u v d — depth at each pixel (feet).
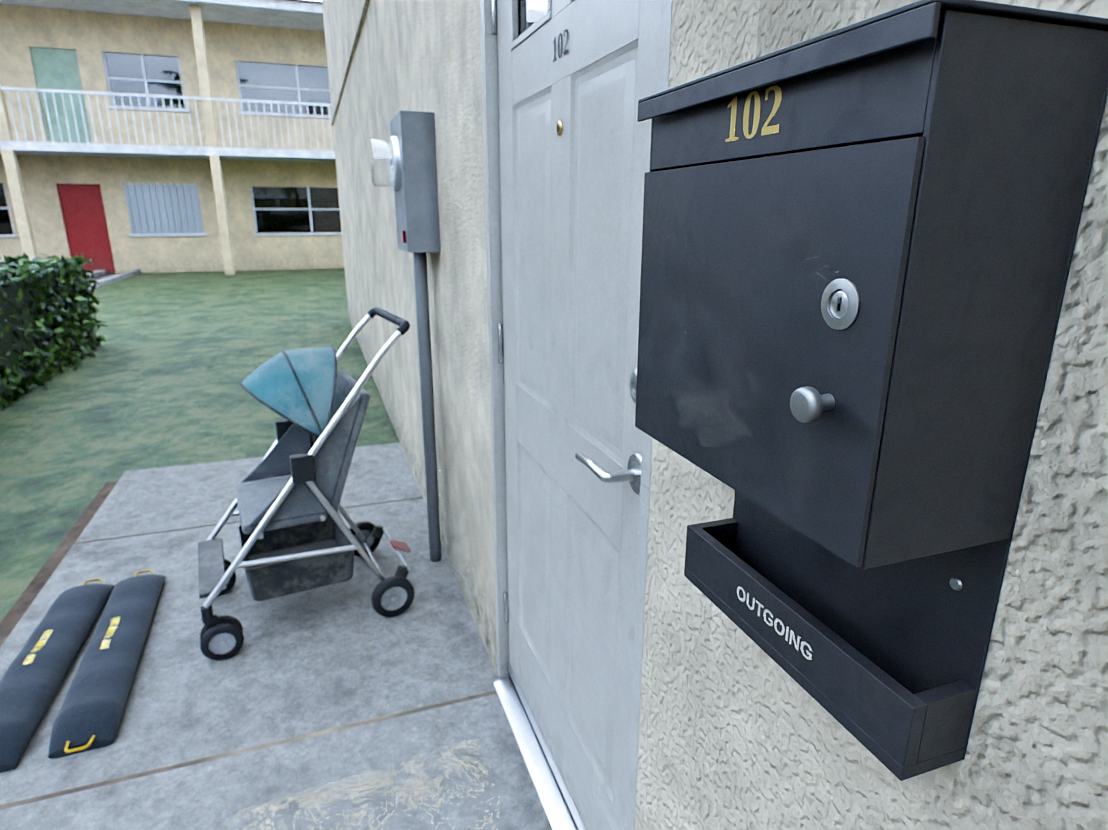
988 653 1.531
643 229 2.018
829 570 1.985
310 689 6.482
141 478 11.719
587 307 3.860
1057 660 1.384
